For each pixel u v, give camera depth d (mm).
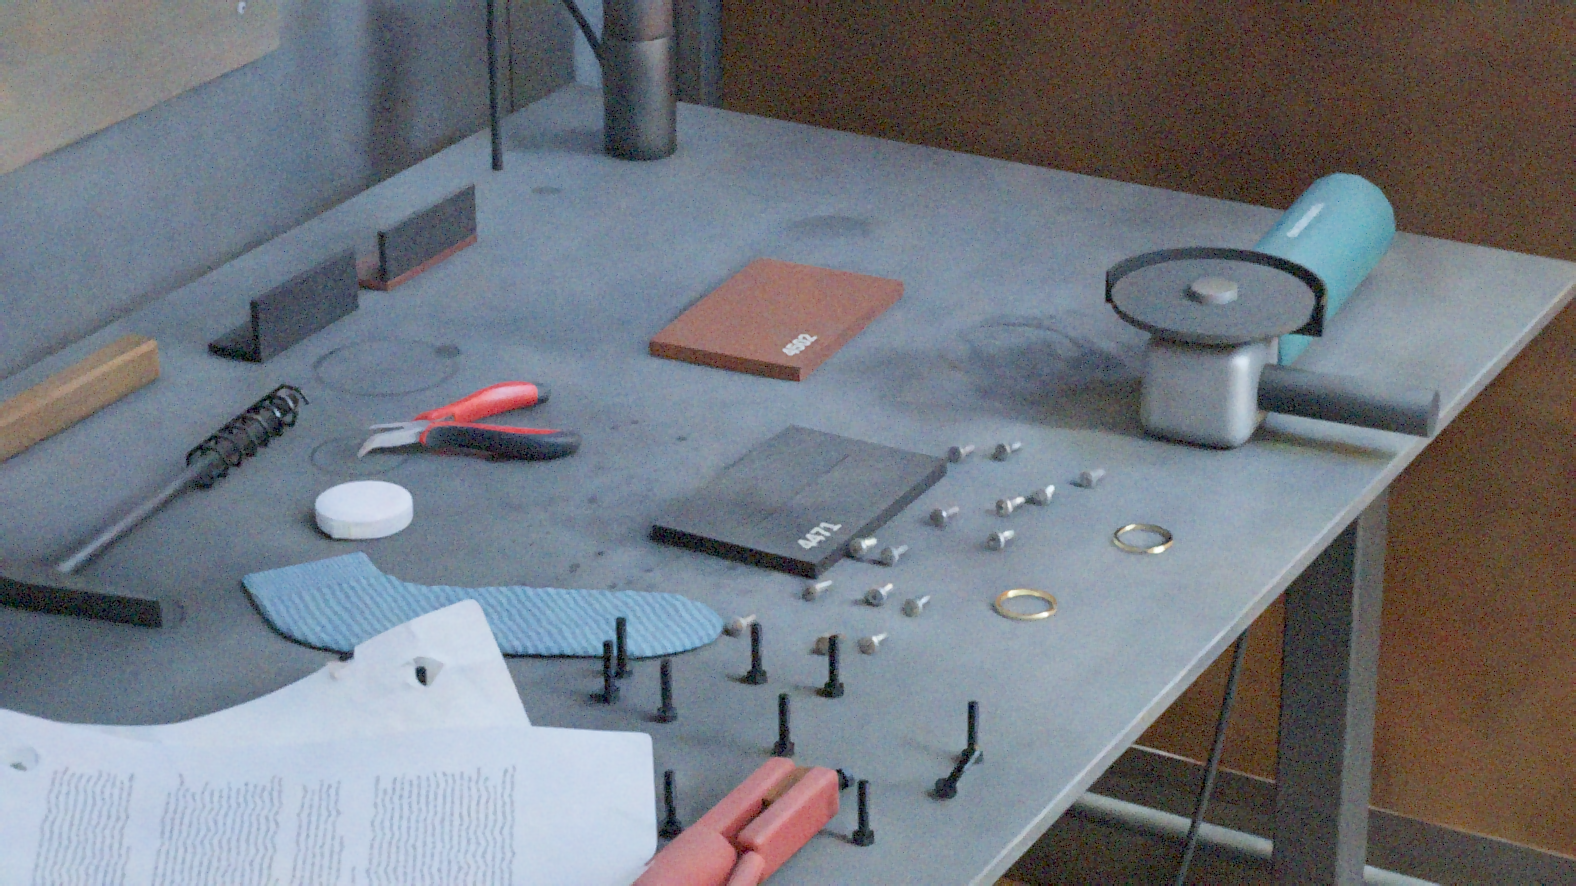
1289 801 2442
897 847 1684
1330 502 2015
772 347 2195
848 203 2444
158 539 1985
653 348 2208
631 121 2510
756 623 1819
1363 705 2416
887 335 2236
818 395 2154
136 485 2048
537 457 2069
